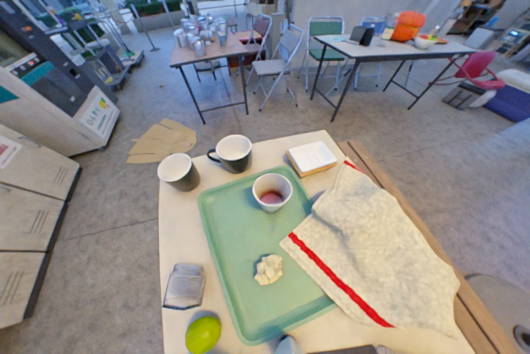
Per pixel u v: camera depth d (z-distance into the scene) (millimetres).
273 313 265
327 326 252
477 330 399
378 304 234
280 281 295
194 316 267
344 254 293
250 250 330
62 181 1133
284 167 419
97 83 1715
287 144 489
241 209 380
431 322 180
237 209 380
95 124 1355
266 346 240
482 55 1458
